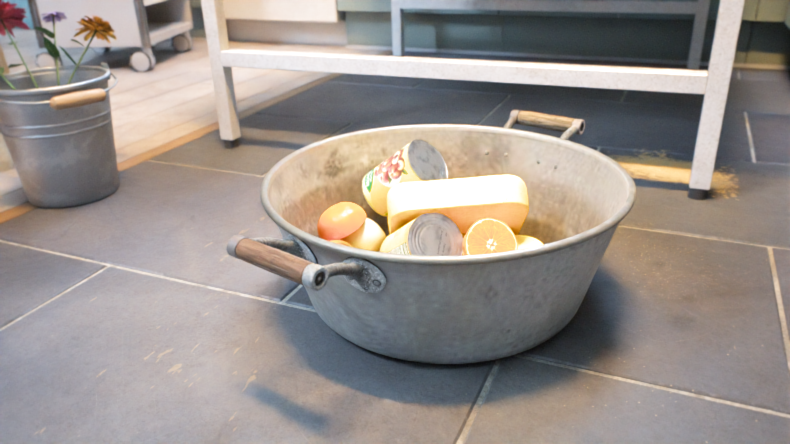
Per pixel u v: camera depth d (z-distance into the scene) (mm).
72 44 2273
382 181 921
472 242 812
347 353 758
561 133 1512
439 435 633
